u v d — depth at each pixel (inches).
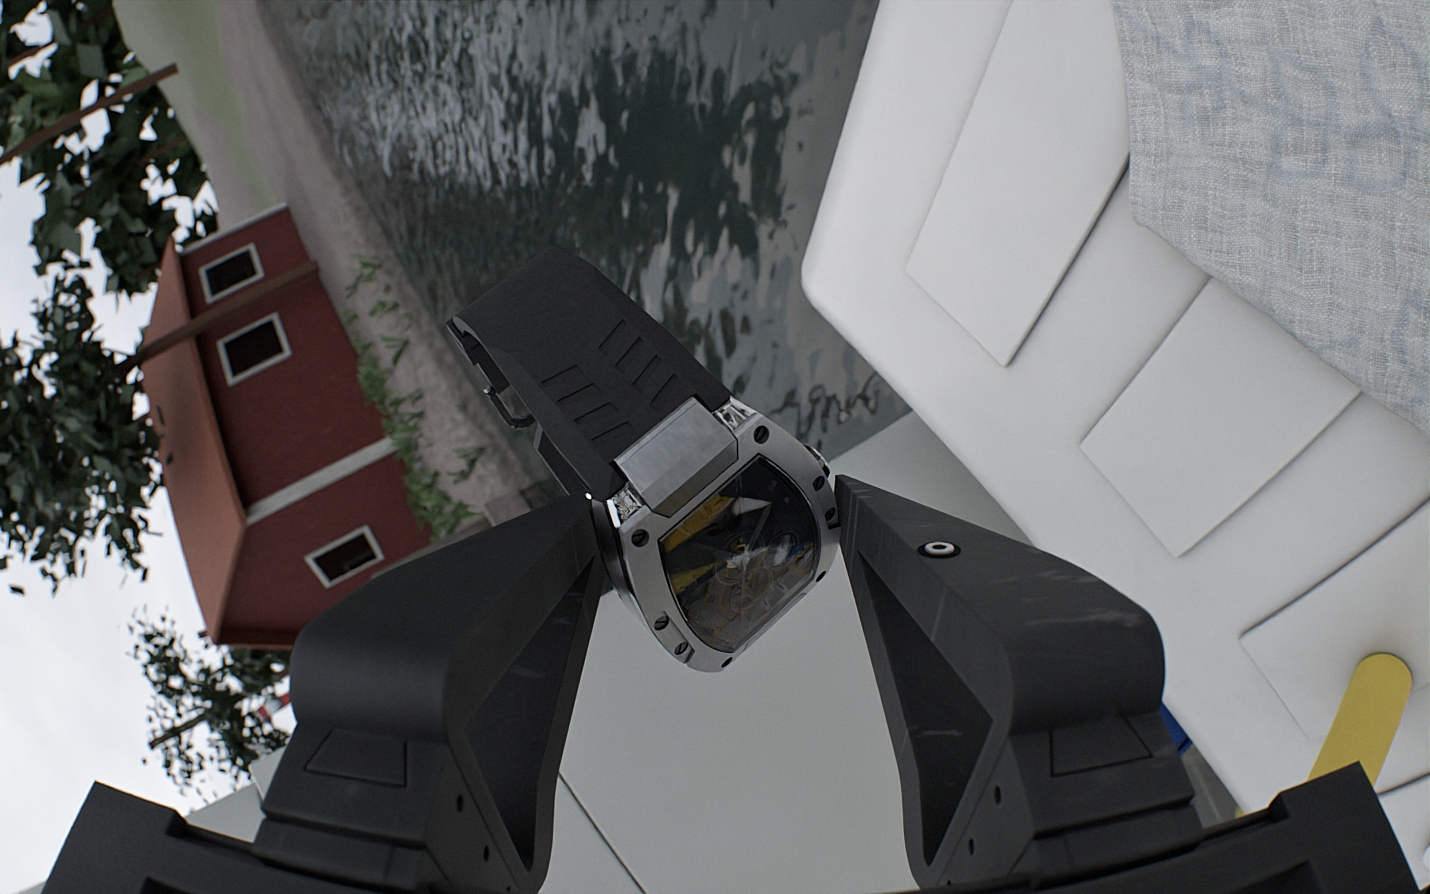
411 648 2.87
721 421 4.70
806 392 86.13
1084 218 7.20
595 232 114.01
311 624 2.95
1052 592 3.17
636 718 11.56
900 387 11.38
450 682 2.81
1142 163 6.07
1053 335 8.42
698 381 4.73
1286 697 6.79
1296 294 5.08
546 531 4.41
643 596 4.58
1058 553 9.80
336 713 2.77
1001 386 9.52
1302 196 4.78
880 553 4.51
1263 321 5.80
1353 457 5.40
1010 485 10.13
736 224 82.73
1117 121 6.28
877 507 4.72
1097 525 8.98
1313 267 4.87
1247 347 6.08
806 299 78.47
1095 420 8.38
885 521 4.43
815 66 61.25
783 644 12.59
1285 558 6.52
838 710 12.01
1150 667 2.67
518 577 3.68
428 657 2.83
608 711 11.57
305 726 2.79
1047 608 3.01
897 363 11.11
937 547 3.85
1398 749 5.36
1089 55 6.15
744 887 10.16
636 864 10.19
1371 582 5.41
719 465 4.62
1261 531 6.73
